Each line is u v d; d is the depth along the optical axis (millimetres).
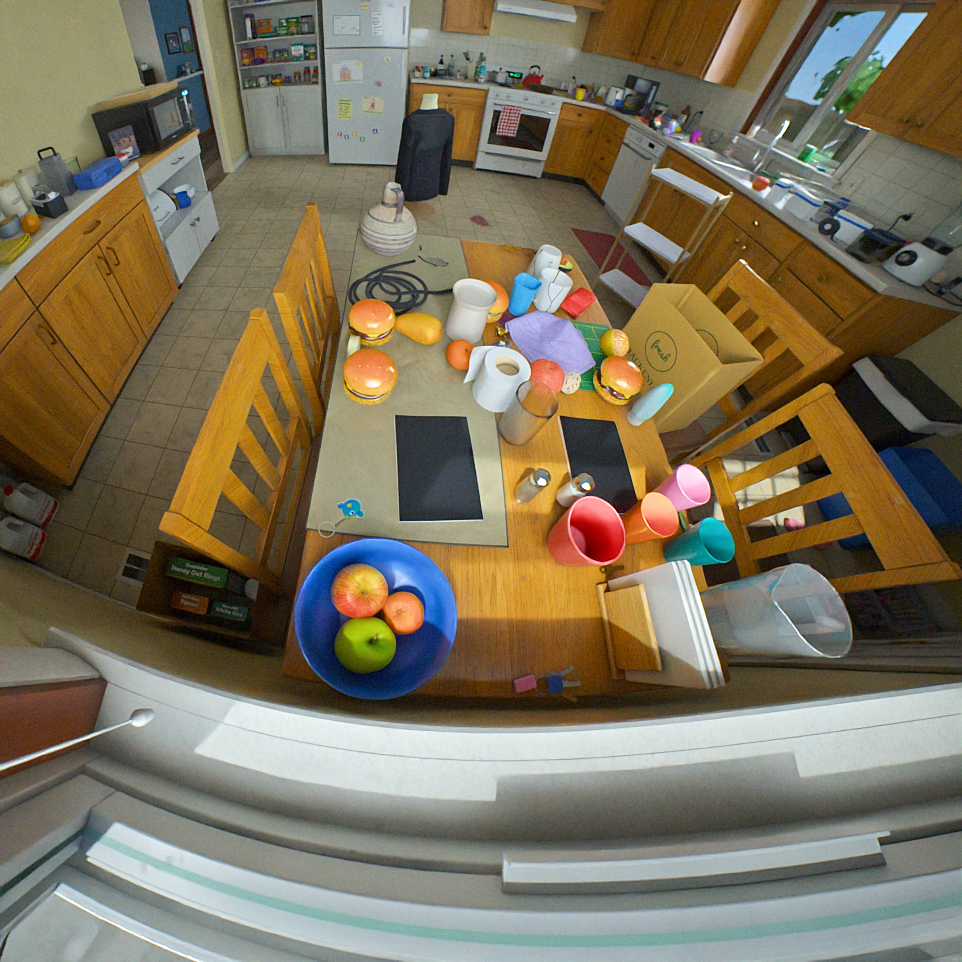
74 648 275
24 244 987
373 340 795
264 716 245
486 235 2519
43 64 1201
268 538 723
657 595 348
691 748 179
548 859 126
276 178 3384
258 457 680
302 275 830
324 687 493
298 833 170
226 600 1127
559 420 662
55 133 1398
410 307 878
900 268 719
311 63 3255
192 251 2248
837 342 945
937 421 640
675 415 822
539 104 2689
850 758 137
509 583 489
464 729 228
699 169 1635
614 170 2582
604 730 205
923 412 670
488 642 438
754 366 649
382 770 212
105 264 1412
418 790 199
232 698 255
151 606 885
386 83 2765
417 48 2969
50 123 1351
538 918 104
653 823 152
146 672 266
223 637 983
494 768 202
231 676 445
